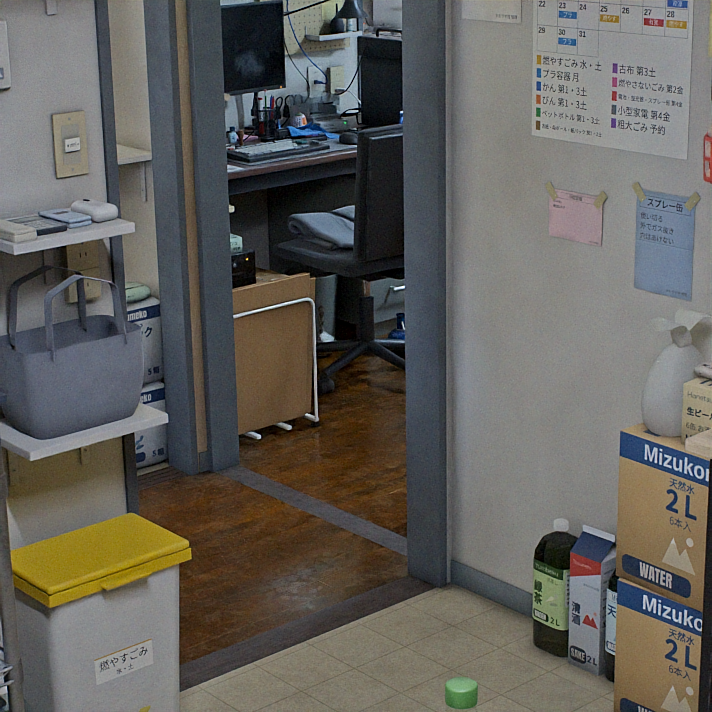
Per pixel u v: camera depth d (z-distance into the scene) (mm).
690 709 3296
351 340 5694
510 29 3572
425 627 3869
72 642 3088
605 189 3462
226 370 4795
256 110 6084
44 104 3069
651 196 3371
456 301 3881
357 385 5592
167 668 3261
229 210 5032
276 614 3948
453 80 3736
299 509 4565
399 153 5215
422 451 4010
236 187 5525
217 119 4585
